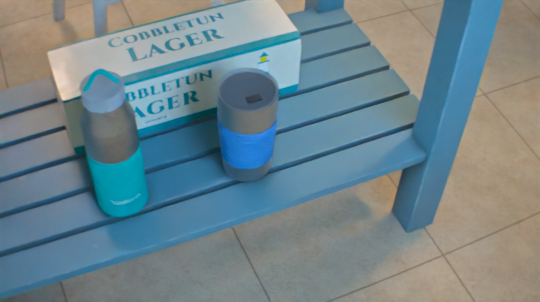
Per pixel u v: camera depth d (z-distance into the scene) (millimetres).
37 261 1000
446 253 1298
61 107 1121
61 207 1069
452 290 1243
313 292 1235
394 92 1267
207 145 1167
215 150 1168
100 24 1437
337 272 1265
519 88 1613
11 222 1044
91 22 1716
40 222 1048
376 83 1281
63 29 1696
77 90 1067
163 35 1159
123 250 1023
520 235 1328
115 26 1707
